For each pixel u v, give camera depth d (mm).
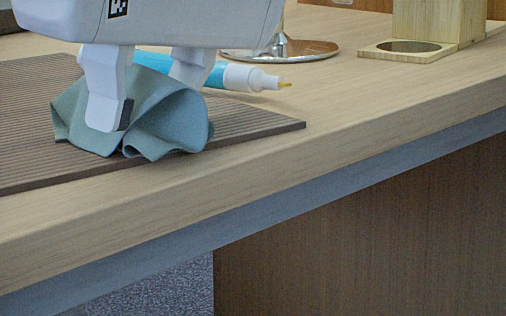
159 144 547
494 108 760
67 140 586
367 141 646
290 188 662
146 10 514
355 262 1484
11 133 601
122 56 521
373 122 647
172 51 599
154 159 540
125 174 540
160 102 573
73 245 483
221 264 1662
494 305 1351
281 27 834
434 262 1397
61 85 717
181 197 531
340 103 680
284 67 788
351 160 637
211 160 563
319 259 1527
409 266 1425
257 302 1629
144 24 515
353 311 1507
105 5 484
